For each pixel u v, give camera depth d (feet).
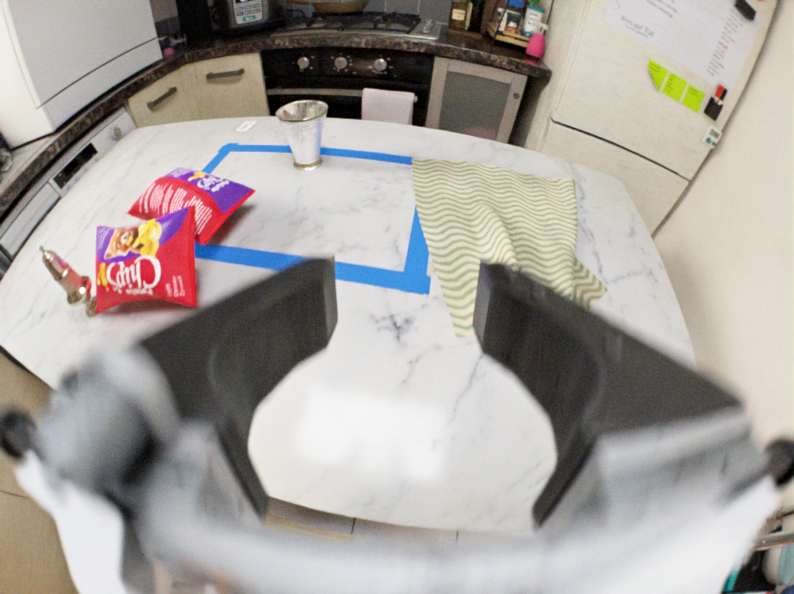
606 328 0.195
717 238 2.095
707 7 0.876
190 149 1.751
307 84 3.059
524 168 1.743
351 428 0.891
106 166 1.715
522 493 0.788
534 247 1.339
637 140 2.298
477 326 0.339
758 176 1.419
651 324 1.151
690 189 2.494
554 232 1.399
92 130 1.935
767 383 1.274
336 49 2.675
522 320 0.259
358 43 2.551
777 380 1.165
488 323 0.299
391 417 0.917
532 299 0.245
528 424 0.912
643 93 1.891
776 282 1.298
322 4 2.819
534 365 0.246
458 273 1.231
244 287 0.261
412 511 0.762
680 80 1.599
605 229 1.491
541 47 2.493
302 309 0.280
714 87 1.442
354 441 0.870
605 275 1.293
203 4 2.755
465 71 2.686
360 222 1.368
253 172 1.572
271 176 1.549
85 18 1.231
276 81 3.041
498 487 0.802
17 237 1.381
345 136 1.812
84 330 0.978
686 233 2.607
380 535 2.705
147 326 1.022
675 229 2.810
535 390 0.244
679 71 1.537
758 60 0.927
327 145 1.741
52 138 1.513
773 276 1.335
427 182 1.556
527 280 0.282
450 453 0.861
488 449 0.868
